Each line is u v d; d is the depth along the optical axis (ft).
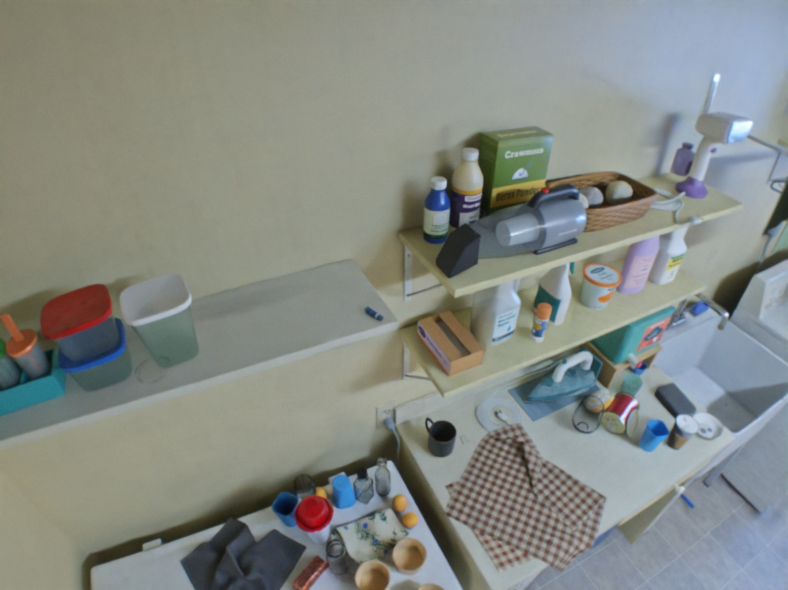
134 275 2.671
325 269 3.199
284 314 2.811
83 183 2.243
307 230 3.031
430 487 4.199
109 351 2.218
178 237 2.663
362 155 2.883
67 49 1.860
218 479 4.131
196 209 2.615
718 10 3.401
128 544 4.139
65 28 1.806
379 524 3.972
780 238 3.881
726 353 6.326
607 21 3.034
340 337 2.645
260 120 2.481
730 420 6.009
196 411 3.526
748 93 4.248
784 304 6.239
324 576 3.672
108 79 2.021
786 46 4.088
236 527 3.974
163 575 3.610
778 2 3.651
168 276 2.432
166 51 2.069
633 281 4.258
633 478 4.177
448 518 3.954
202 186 2.553
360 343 3.883
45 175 2.128
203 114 2.327
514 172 3.140
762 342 5.990
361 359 4.007
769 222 3.948
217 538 3.901
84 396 2.267
